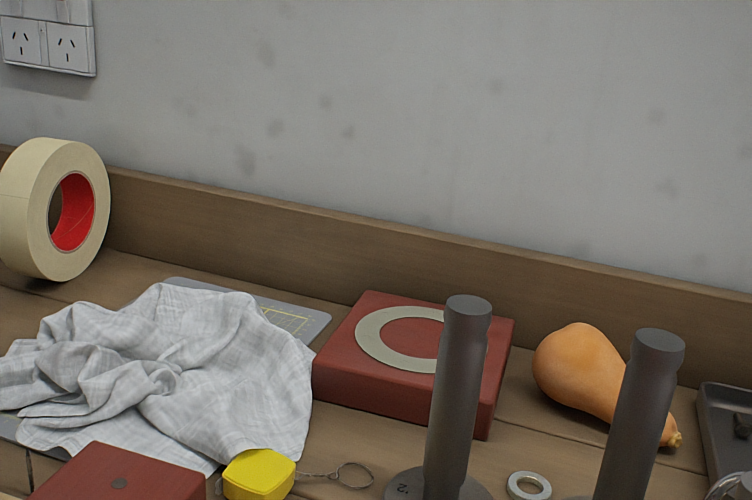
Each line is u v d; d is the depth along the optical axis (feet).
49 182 2.125
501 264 2.085
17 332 1.991
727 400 1.922
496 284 2.111
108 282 2.324
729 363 1.957
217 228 2.380
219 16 2.204
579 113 1.943
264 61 2.204
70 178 2.337
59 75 2.480
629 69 1.864
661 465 1.686
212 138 2.358
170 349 1.816
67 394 1.716
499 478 1.595
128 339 1.751
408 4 1.999
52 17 2.375
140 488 1.150
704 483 1.638
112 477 1.168
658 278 1.981
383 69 2.086
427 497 1.420
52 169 2.130
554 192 2.038
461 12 1.958
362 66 2.104
